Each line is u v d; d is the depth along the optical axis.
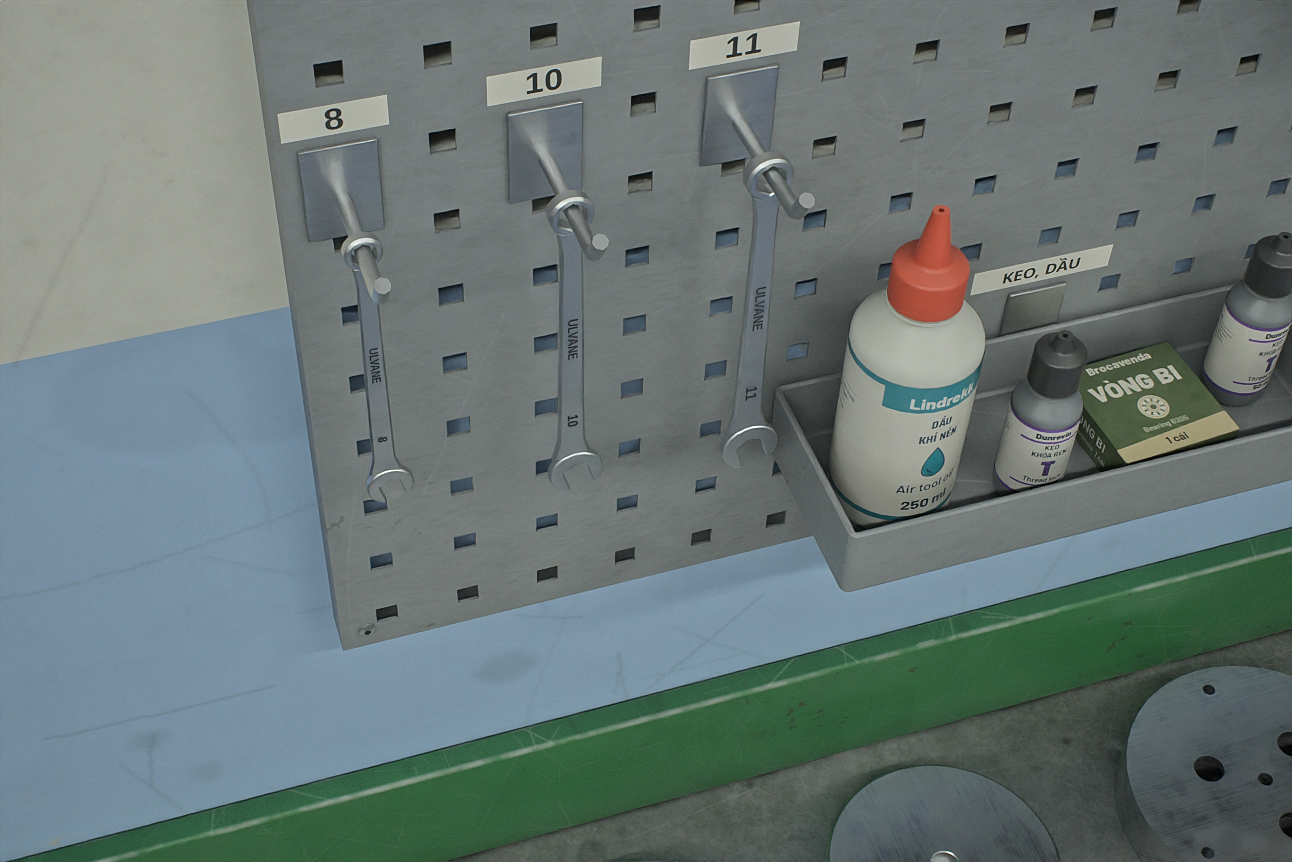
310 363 0.756
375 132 0.685
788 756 1.107
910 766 1.098
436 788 1.012
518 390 0.806
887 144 0.772
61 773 0.930
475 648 0.965
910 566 0.827
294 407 0.802
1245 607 1.156
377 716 0.980
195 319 0.750
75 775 0.934
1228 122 0.829
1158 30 0.775
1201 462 0.842
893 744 1.131
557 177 0.705
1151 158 0.831
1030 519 0.831
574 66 0.692
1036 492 0.818
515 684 0.999
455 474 0.831
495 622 0.955
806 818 1.096
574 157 0.721
